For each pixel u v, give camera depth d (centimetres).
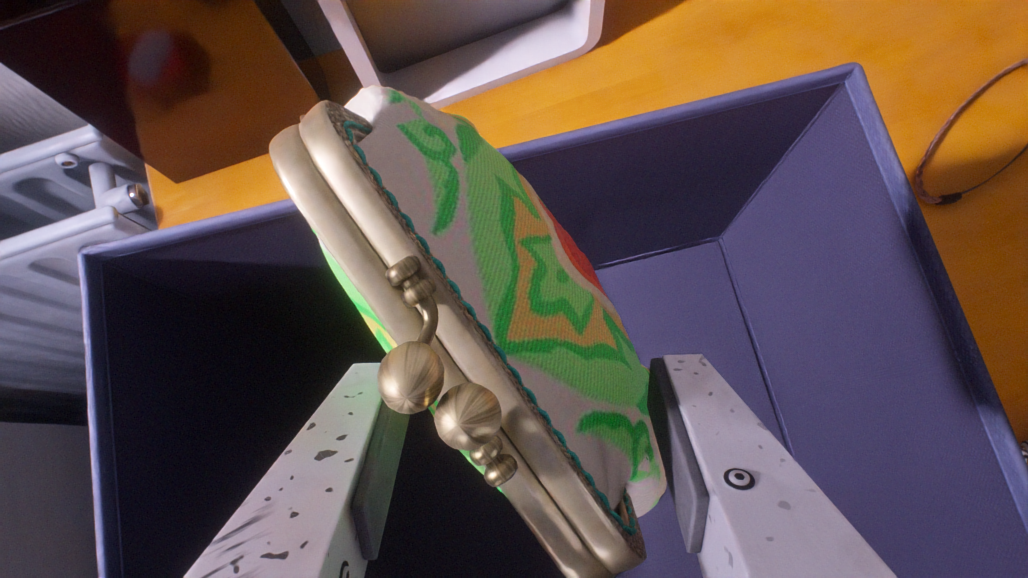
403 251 8.3
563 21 61.0
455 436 6.7
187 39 44.7
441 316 8.4
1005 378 52.1
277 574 7.0
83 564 87.2
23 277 60.2
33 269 59.6
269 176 60.6
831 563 6.9
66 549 85.2
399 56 59.1
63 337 76.1
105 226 56.8
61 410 104.6
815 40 60.4
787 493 7.8
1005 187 55.9
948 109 58.0
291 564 7.1
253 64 49.1
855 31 60.4
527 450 8.6
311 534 7.5
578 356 10.7
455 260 9.5
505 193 11.3
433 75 60.5
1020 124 57.2
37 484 84.1
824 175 35.8
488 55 60.6
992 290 53.9
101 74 45.1
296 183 8.2
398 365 6.7
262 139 58.5
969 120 57.6
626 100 60.2
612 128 30.8
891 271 31.6
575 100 60.5
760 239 46.9
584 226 44.2
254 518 7.8
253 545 7.4
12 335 72.6
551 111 60.4
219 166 60.3
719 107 31.1
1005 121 57.4
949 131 57.5
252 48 47.5
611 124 30.7
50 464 87.4
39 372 84.1
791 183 40.0
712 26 61.5
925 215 55.8
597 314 11.9
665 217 46.4
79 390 96.4
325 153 8.2
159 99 49.3
